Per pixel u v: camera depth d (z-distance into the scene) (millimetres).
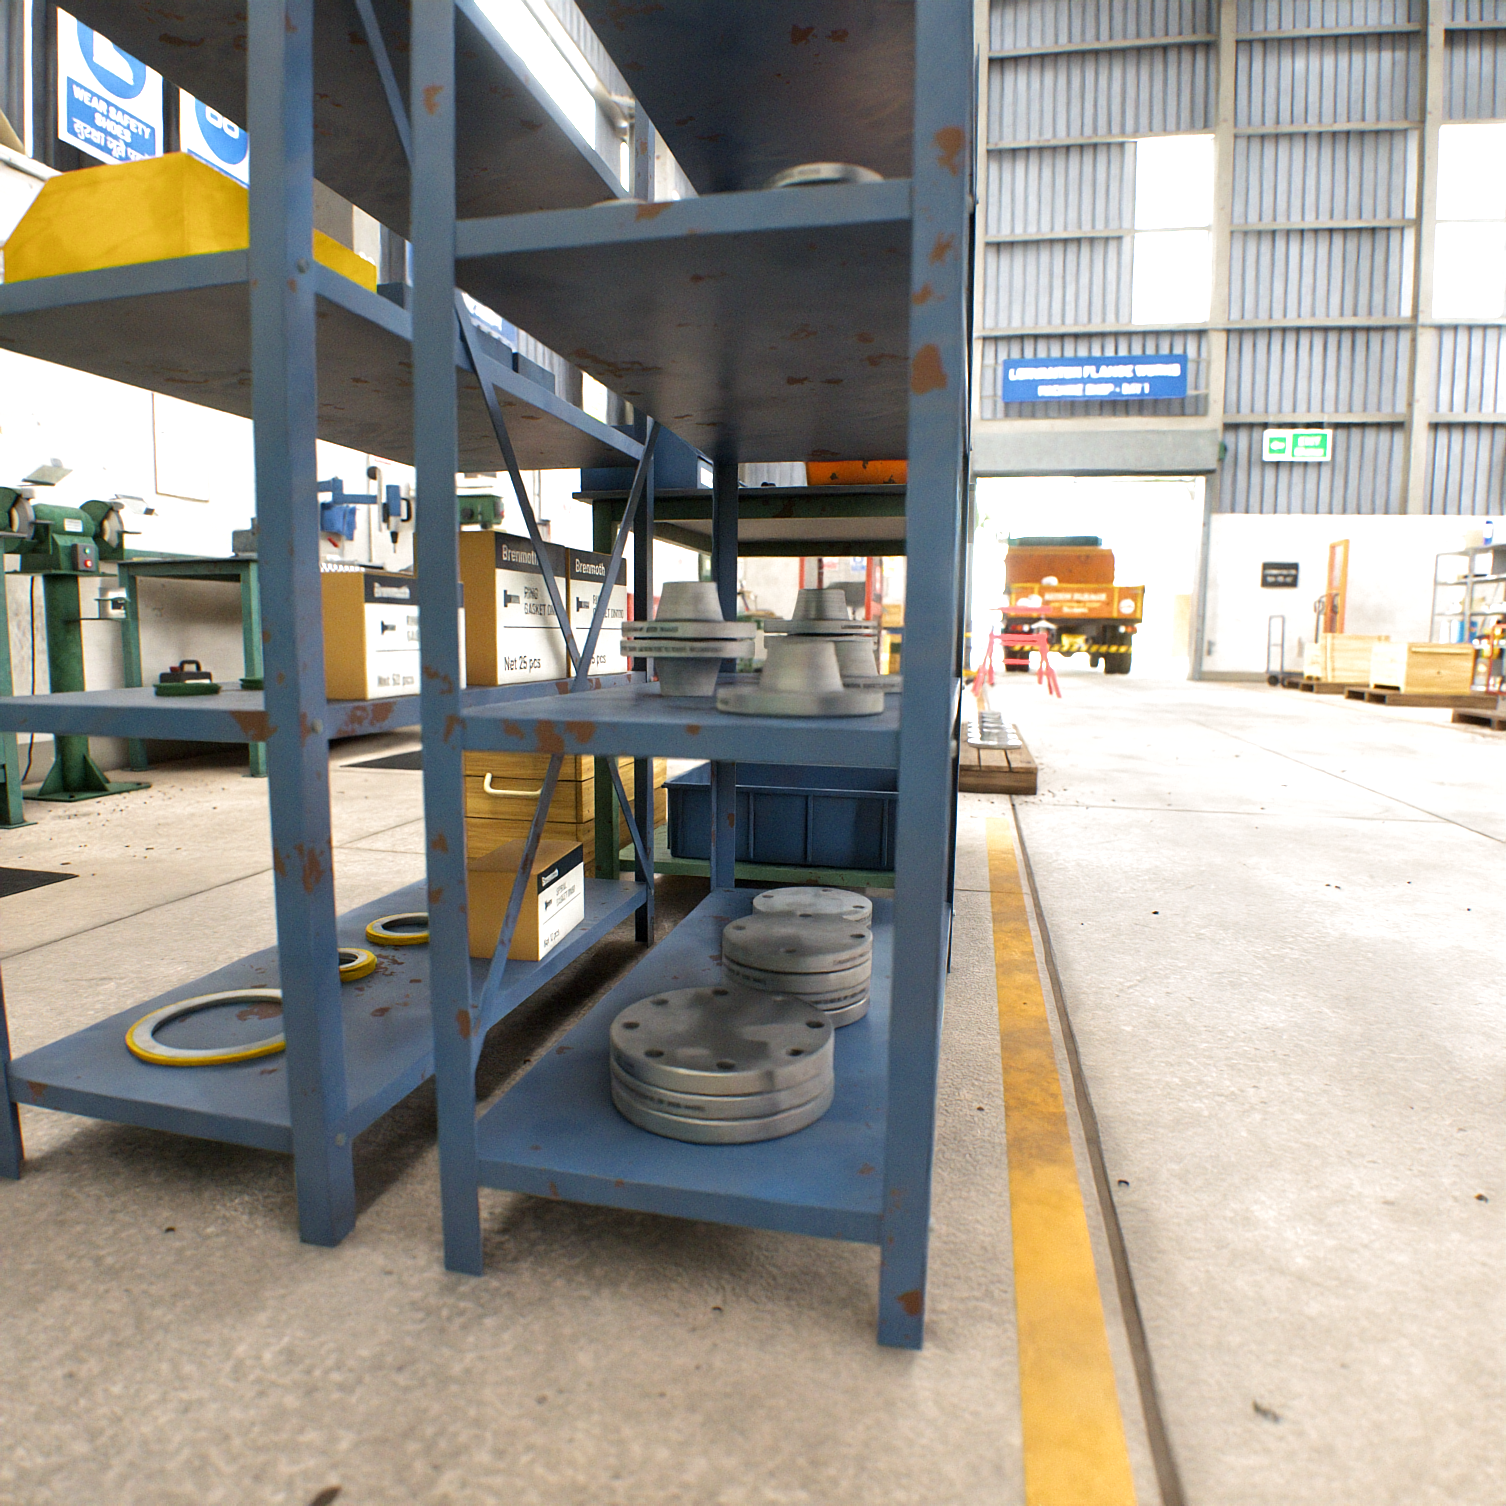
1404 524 13268
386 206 1571
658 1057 928
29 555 3322
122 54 4424
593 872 2248
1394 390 13518
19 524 3173
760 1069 904
